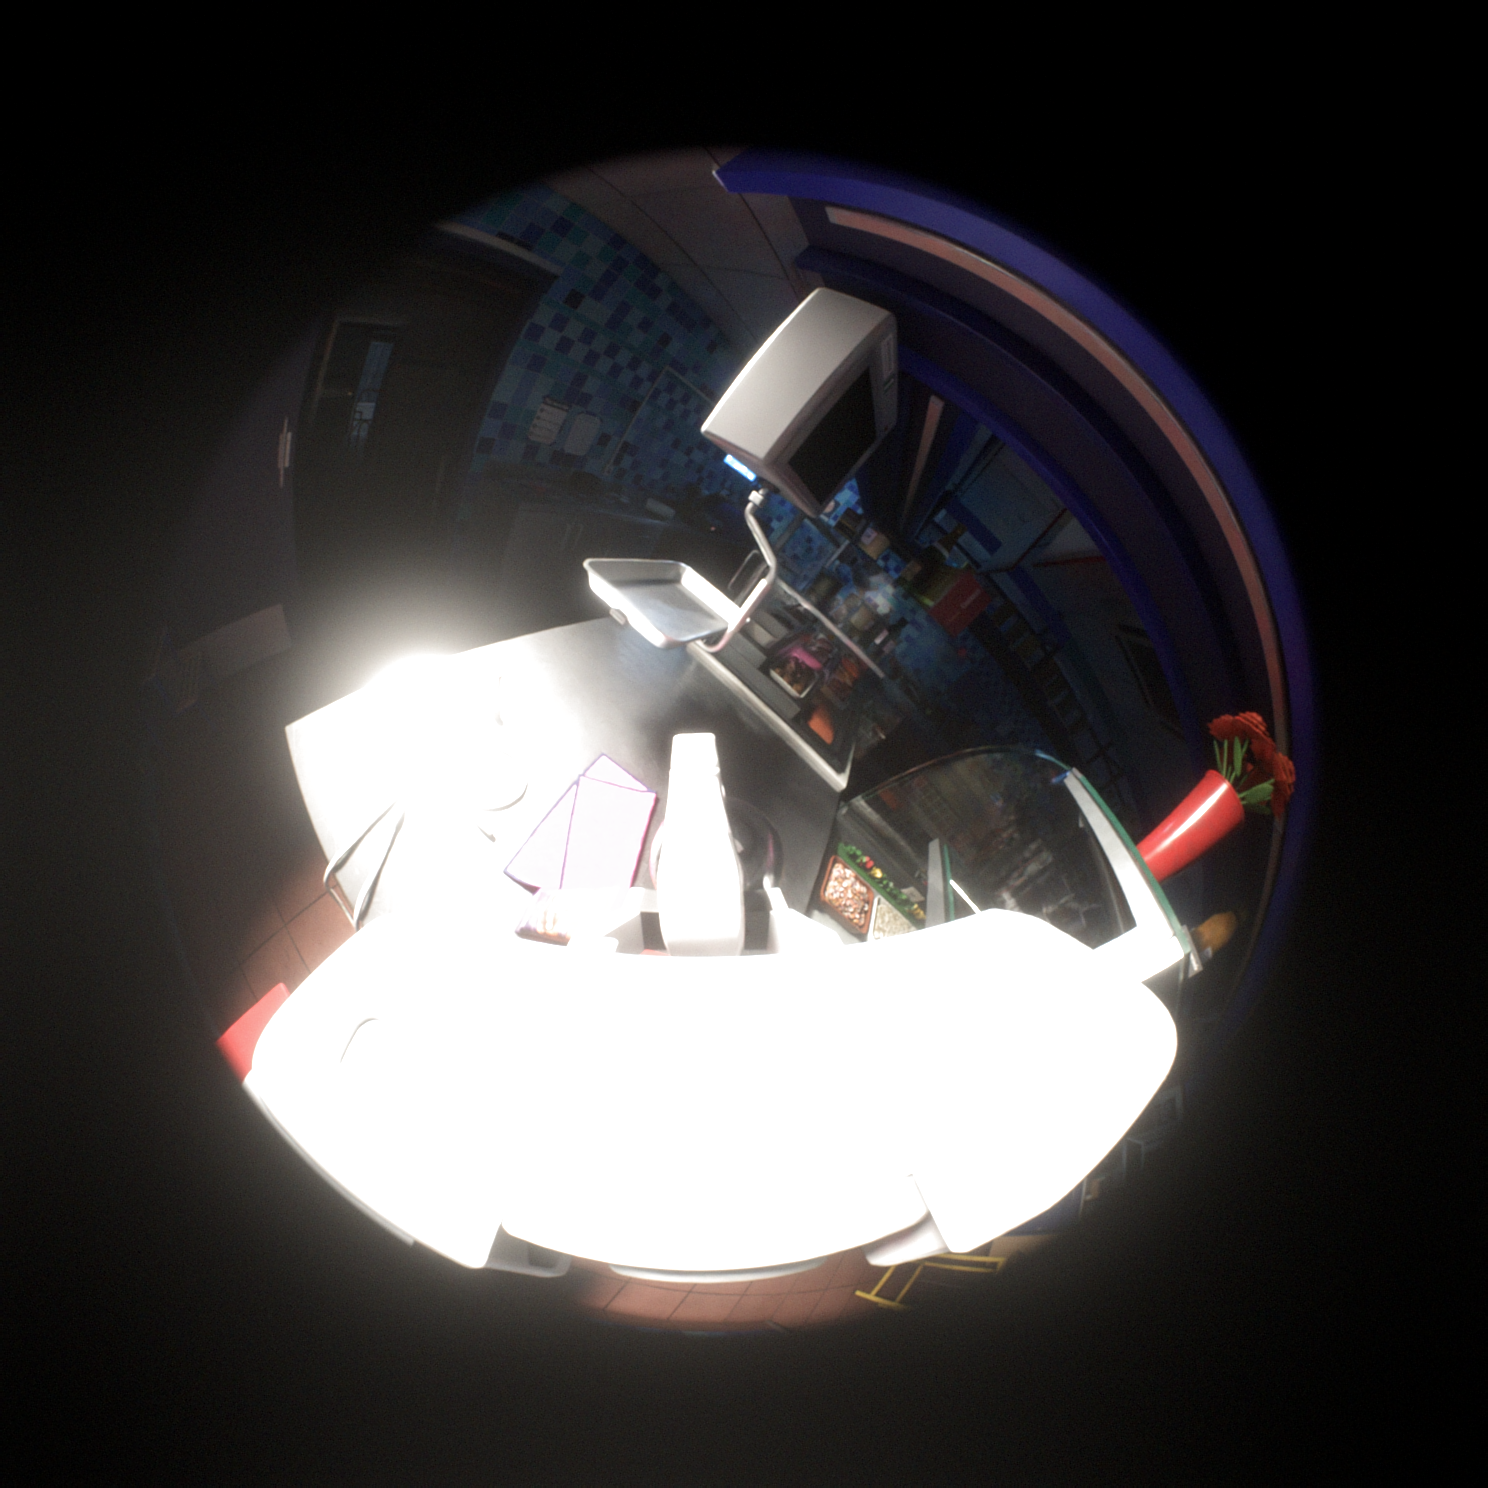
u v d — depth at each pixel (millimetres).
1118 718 1634
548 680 659
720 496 2646
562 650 740
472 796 421
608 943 78
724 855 91
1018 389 182
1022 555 997
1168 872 142
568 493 1566
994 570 1262
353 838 252
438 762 410
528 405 1014
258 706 493
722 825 93
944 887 410
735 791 784
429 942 51
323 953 398
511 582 1500
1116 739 1438
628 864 509
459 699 496
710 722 900
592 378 1113
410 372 1137
